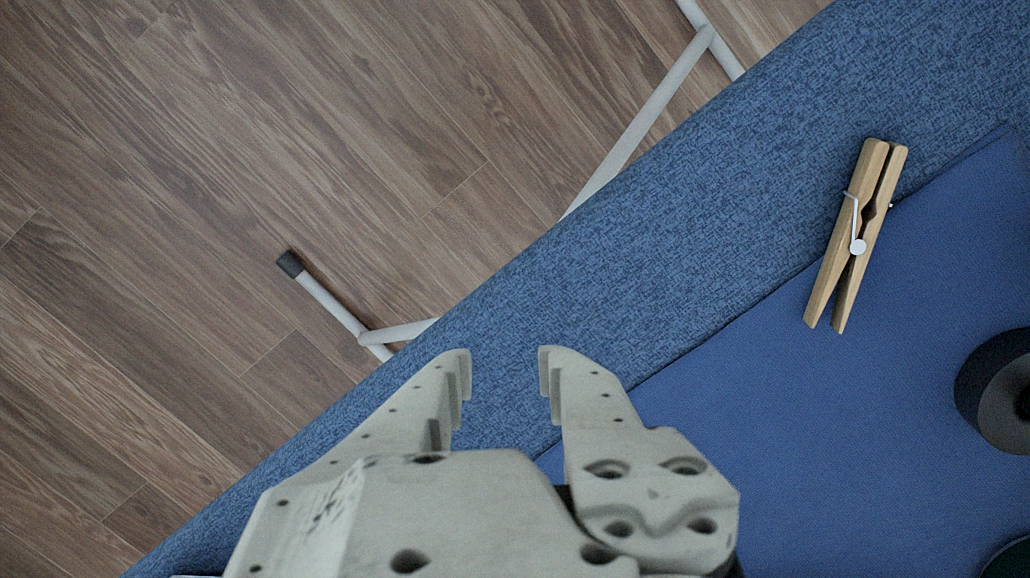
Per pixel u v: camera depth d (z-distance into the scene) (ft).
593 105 3.635
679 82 3.183
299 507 0.338
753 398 1.003
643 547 0.278
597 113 3.651
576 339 0.973
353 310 4.041
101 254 3.896
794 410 1.013
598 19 3.482
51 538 4.611
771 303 0.948
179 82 3.565
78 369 4.156
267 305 4.022
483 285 0.984
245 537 0.324
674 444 0.338
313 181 3.762
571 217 0.939
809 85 0.851
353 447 0.417
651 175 0.893
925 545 1.107
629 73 3.579
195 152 3.696
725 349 0.972
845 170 0.890
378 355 4.059
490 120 3.656
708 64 3.568
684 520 0.290
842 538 1.100
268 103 3.609
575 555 0.268
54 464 4.399
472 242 3.900
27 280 3.946
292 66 3.544
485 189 3.791
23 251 3.883
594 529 0.288
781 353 0.976
